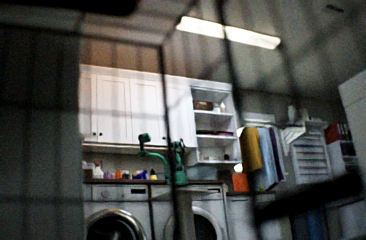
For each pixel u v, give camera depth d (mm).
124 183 2985
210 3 3293
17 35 556
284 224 3888
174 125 3915
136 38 3689
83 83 3638
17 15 569
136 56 4003
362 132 1674
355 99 1729
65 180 505
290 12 3510
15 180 473
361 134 1679
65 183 504
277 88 5131
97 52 3839
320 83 5113
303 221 4020
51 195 488
